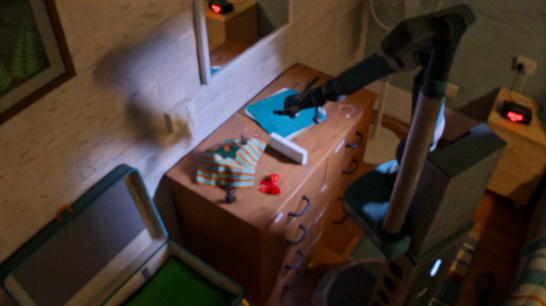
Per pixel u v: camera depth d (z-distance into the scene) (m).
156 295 1.508
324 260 2.278
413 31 0.741
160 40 1.329
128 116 1.349
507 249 2.280
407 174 1.008
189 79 1.531
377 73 1.145
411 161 0.979
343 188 2.127
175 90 1.490
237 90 1.821
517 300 1.485
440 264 1.361
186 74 1.505
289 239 1.743
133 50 1.253
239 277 1.797
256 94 1.965
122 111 1.318
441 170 1.008
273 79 2.038
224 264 1.807
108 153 1.337
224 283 1.509
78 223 1.291
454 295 2.090
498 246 2.298
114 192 1.382
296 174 1.603
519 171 2.284
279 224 1.572
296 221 1.722
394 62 1.088
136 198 1.479
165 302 1.490
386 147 2.836
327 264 2.260
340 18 2.395
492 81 2.480
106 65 1.190
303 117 1.812
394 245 1.167
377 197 1.285
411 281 1.300
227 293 1.519
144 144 1.468
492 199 2.546
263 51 1.864
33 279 1.195
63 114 1.131
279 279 1.862
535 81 2.303
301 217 1.754
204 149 1.700
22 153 1.059
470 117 2.720
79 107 1.168
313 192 1.751
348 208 1.307
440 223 1.149
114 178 1.338
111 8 1.119
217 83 1.681
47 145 1.121
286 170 1.618
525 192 2.295
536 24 2.118
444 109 2.800
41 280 1.220
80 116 1.184
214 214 1.583
